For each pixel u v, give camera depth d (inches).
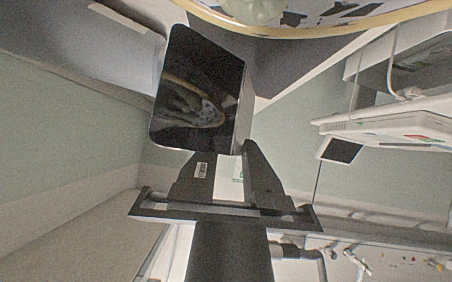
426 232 35.02
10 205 10.31
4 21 4.22
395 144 18.85
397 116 13.75
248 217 3.40
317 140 32.87
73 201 15.26
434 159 37.40
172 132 3.86
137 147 25.81
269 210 3.42
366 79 22.31
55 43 4.80
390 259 32.29
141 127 25.77
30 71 9.91
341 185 33.98
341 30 2.22
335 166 33.65
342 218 31.90
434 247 35.19
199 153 4.58
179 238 29.35
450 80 17.91
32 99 10.31
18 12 4.18
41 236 12.72
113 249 12.93
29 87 10.02
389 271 36.41
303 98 32.16
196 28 6.03
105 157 18.55
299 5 2.25
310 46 5.70
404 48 14.57
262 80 9.36
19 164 10.34
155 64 6.04
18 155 10.18
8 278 9.31
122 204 20.07
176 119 3.92
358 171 34.50
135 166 26.48
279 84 9.42
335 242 30.33
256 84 10.14
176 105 3.92
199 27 5.94
